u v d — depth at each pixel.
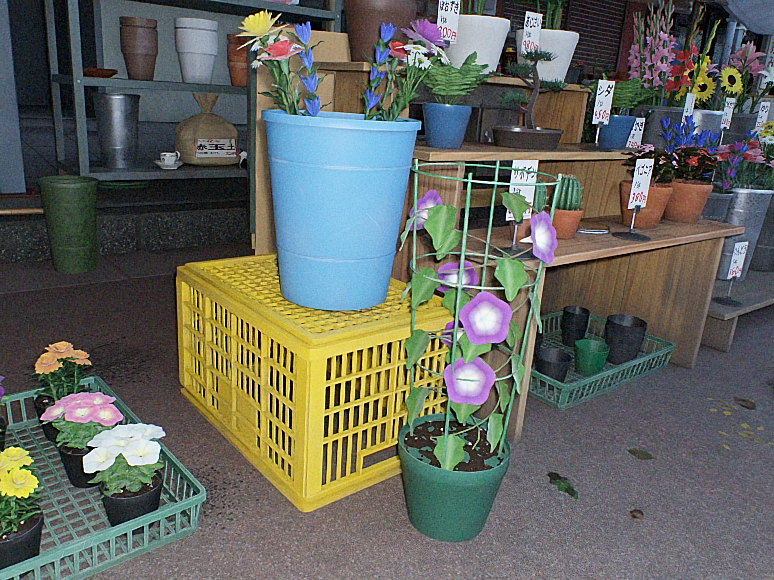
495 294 1.299
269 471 1.142
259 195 2.434
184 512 1.024
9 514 0.855
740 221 2.104
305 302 1.117
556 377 1.555
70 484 1.076
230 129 2.912
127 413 1.193
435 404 1.197
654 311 1.820
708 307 1.712
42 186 2.108
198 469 1.149
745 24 5.523
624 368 1.582
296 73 0.976
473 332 0.858
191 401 1.371
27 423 1.246
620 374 1.595
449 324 1.051
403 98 1.081
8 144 2.612
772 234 2.303
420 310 1.192
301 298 1.119
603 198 1.903
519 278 0.834
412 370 1.014
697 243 1.696
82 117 2.395
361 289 1.111
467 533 1.004
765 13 5.255
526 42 1.756
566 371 1.560
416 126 1.064
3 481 0.828
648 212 1.547
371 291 1.127
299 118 0.989
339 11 2.930
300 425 1.015
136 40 2.584
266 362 1.094
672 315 1.779
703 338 1.950
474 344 0.883
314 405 0.999
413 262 0.965
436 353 1.158
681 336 1.766
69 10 2.272
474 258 1.207
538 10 1.895
